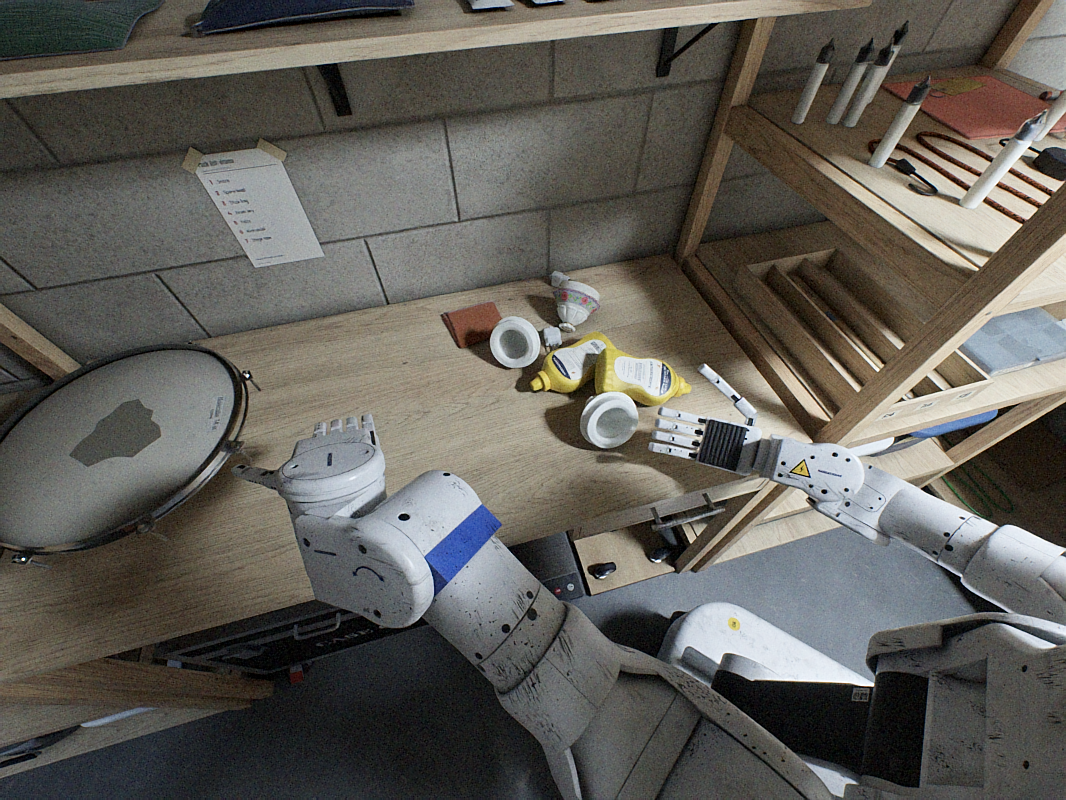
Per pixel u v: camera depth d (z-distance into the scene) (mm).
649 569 1462
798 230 1183
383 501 328
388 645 1367
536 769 1186
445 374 916
